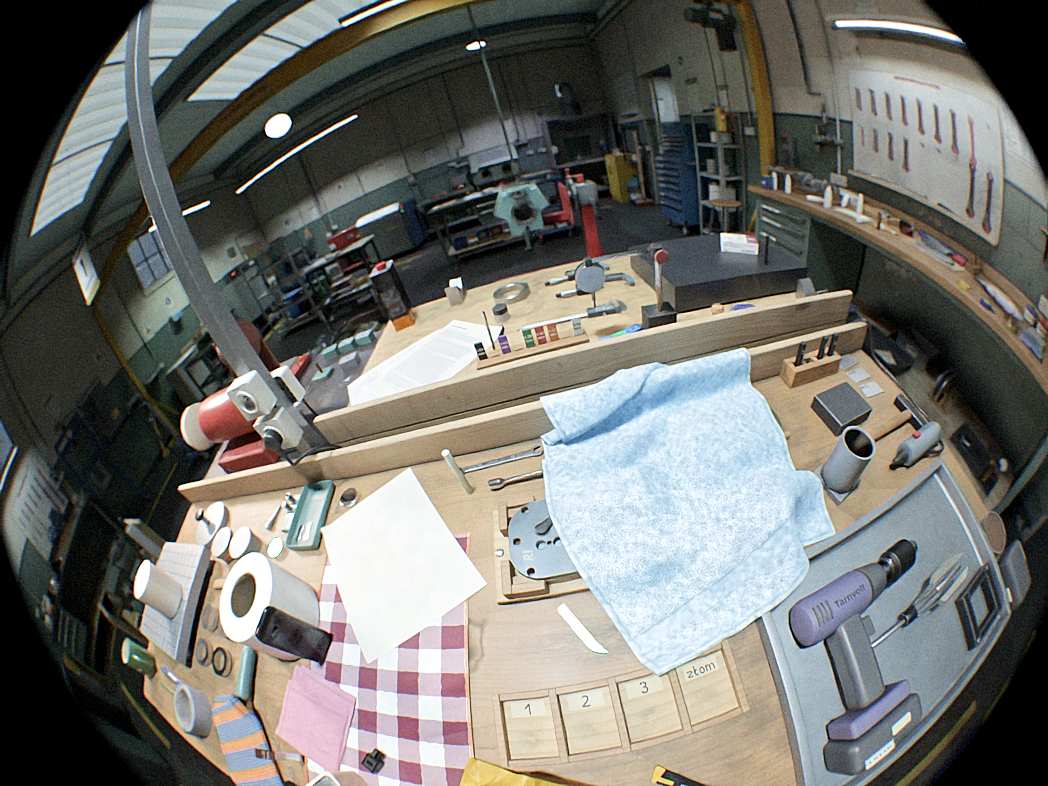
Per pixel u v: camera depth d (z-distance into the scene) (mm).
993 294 384
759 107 1671
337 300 2920
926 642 130
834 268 1550
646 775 183
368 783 185
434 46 3500
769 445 428
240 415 619
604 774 195
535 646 331
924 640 135
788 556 268
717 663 255
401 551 462
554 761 206
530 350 594
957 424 768
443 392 581
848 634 186
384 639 355
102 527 1400
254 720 217
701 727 199
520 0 2559
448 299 989
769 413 462
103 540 1345
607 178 5950
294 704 264
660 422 514
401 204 5227
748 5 972
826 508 345
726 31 1210
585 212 2267
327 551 479
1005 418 483
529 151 5744
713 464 434
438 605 388
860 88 749
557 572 362
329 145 4937
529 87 4844
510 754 223
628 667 289
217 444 2615
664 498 385
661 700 243
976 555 143
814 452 413
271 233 5841
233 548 466
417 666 324
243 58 1286
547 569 367
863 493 333
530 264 3716
